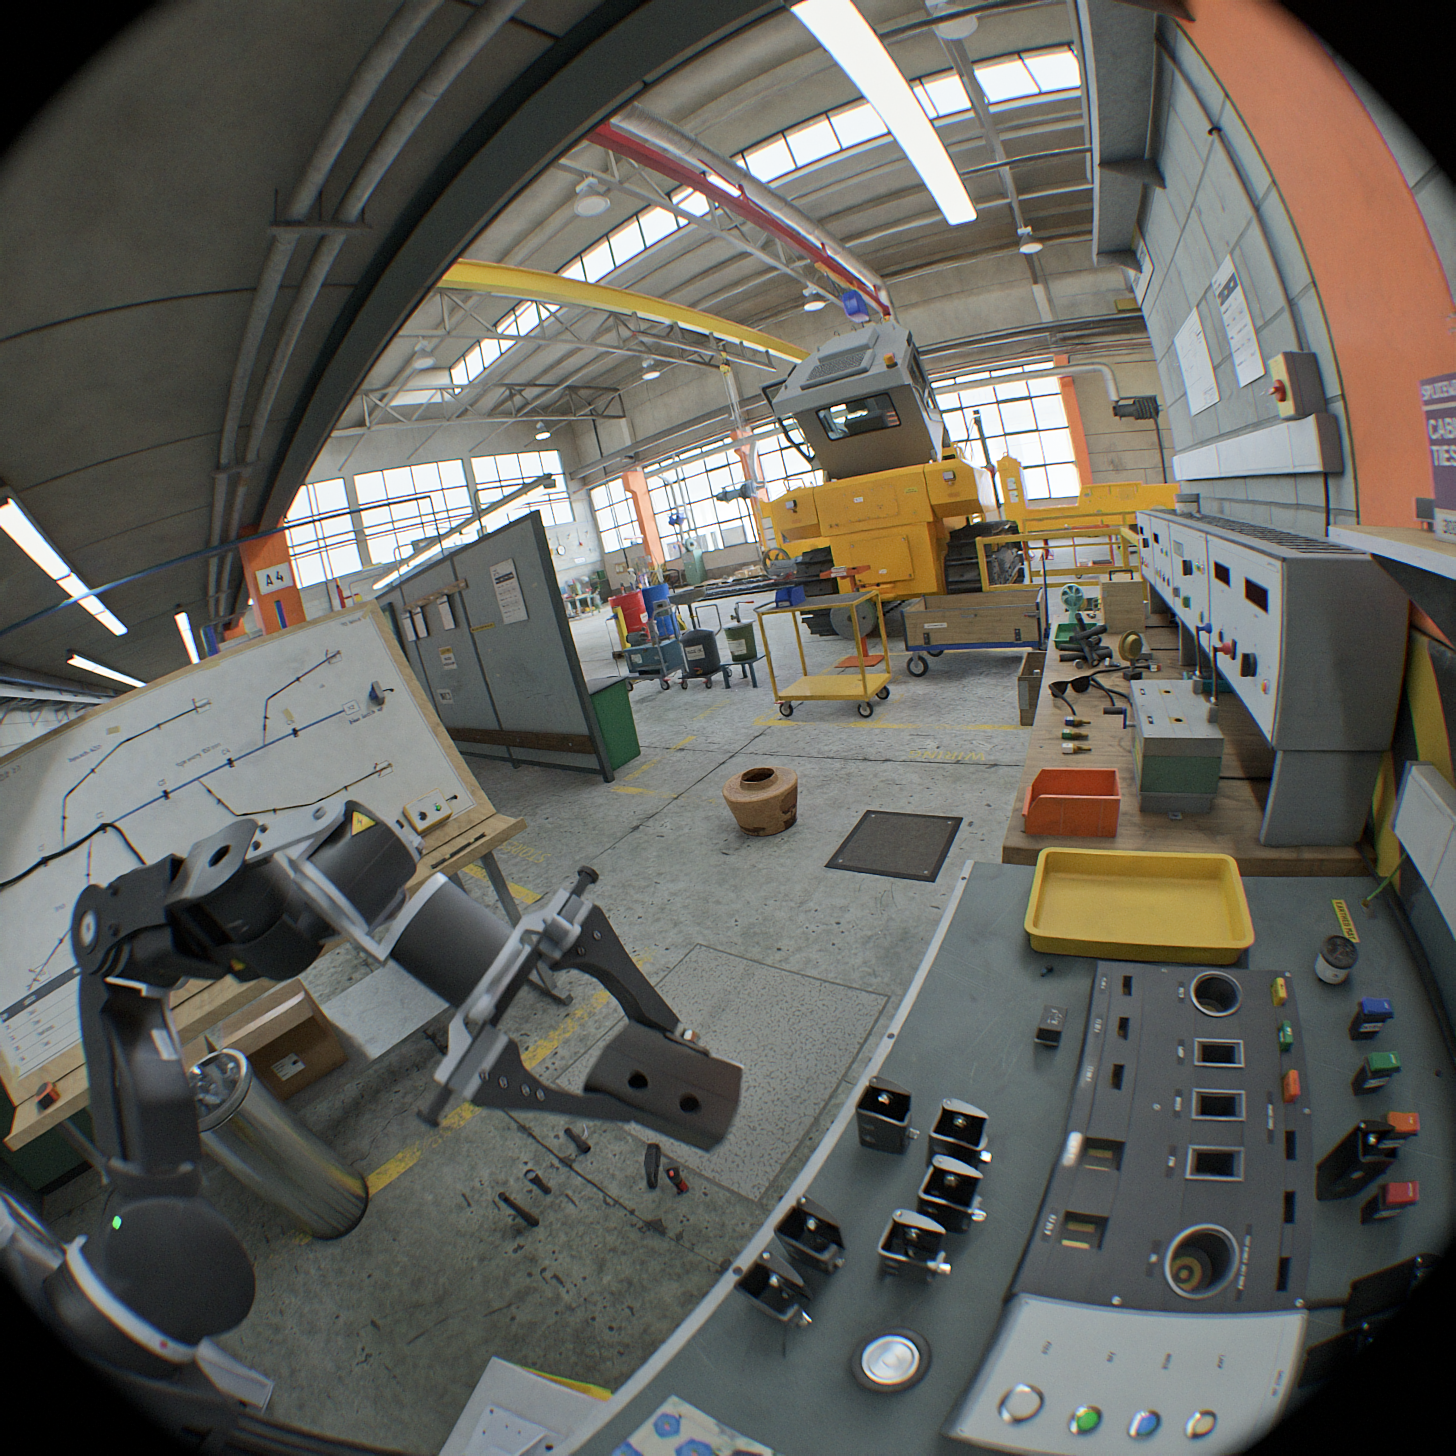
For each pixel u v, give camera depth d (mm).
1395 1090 140
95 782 894
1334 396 383
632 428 22732
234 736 1277
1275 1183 156
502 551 3718
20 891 592
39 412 664
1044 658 3465
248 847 213
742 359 12562
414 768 1643
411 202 971
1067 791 848
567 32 513
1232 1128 226
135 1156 113
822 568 6333
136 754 1023
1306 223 233
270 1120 822
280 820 228
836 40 556
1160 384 10719
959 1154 329
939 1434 117
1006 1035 482
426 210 1033
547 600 3602
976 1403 119
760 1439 143
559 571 24711
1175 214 677
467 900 254
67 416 810
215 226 622
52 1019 526
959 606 4839
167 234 523
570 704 3870
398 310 1406
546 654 3828
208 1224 122
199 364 1153
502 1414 275
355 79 392
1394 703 349
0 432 548
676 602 5705
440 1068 206
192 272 721
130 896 179
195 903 190
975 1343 185
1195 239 646
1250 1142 203
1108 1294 161
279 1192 742
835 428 6473
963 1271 252
